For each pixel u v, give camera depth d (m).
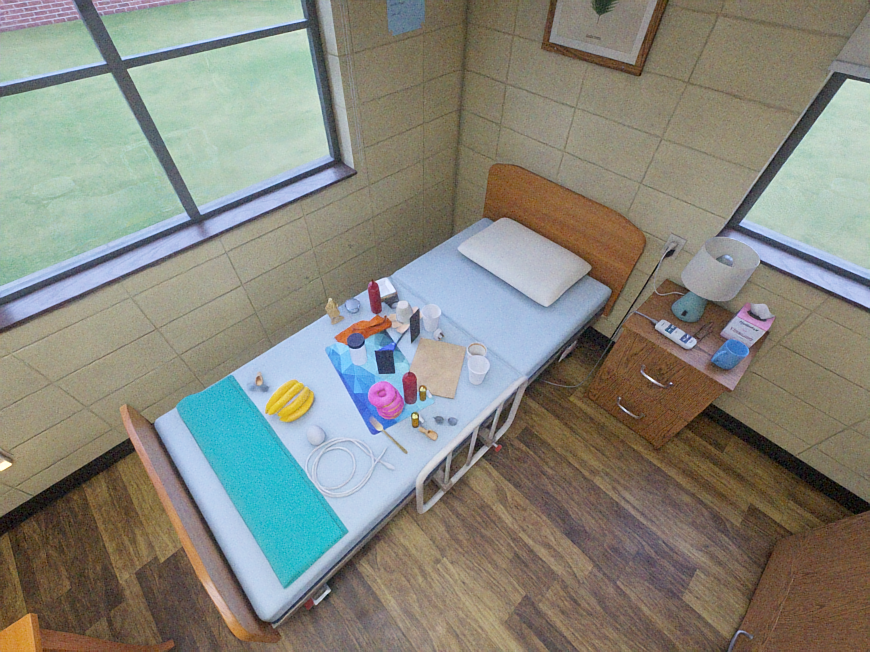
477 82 2.105
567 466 1.984
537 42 1.769
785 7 1.186
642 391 1.865
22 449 1.632
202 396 1.603
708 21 1.325
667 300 1.813
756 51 1.280
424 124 2.154
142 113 1.371
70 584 1.659
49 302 1.402
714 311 1.770
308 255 2.108
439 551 1.741
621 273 1.968
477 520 1.822
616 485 1.925
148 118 1.391
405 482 1.408
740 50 1.306
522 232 2.143
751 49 1.286
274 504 1.339
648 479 1.944
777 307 1.630
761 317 1.577
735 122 1.414
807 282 1.489
